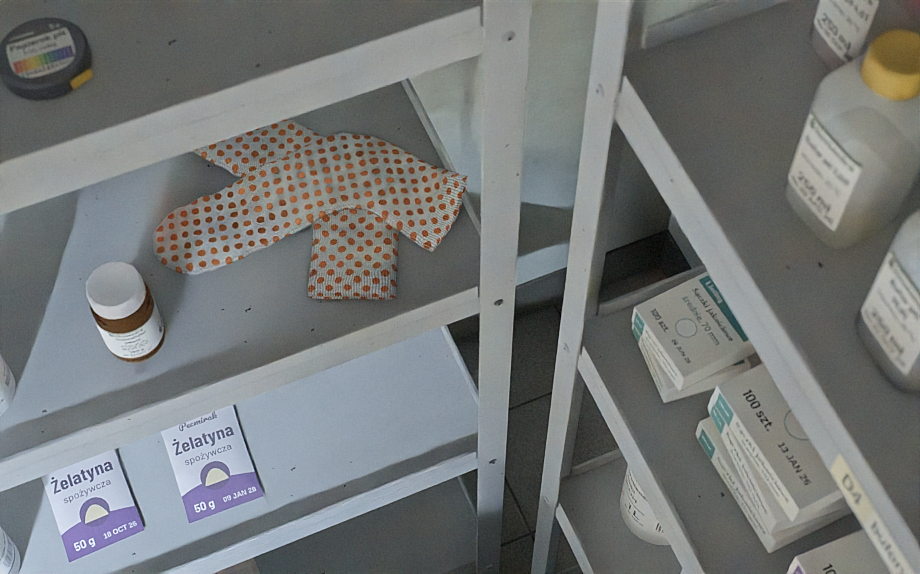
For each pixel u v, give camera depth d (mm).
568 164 1869
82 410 1162
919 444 741
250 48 897
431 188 1264
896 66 699
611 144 978
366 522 1866
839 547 1019
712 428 1107
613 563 1456
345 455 1527
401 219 1243
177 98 876
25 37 884
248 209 1255
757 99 867
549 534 1563
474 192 1831
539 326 2171
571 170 1885
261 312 1209
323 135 1311
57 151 837
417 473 1493
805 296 790
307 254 1240
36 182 853
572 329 1162
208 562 1457
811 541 1089
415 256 1237
